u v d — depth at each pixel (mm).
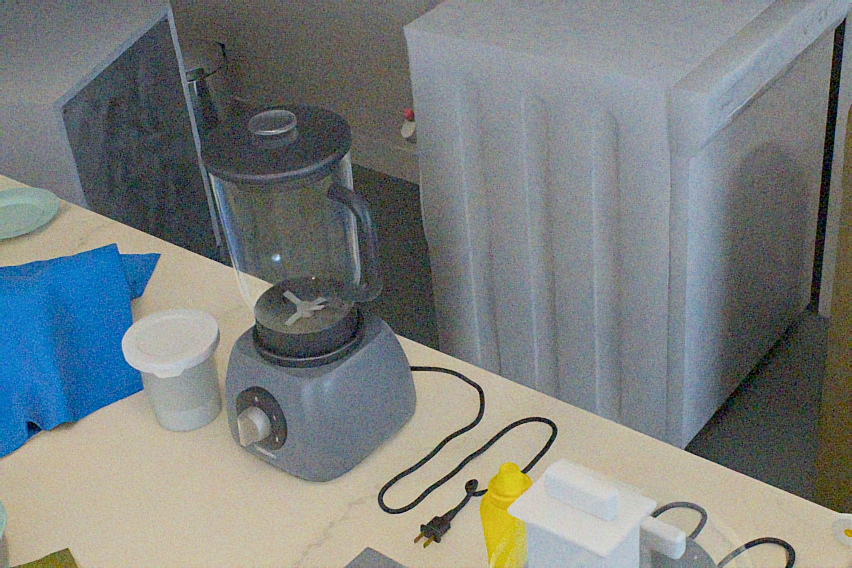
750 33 2487
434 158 2791
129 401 1705
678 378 2711
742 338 2897
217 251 3262
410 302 3452
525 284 2829
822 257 3442
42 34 2837
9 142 2655
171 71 2962
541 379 2961
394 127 3873
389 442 1596
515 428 1595
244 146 1390
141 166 2893
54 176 2671
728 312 2786
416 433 1604
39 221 2051
